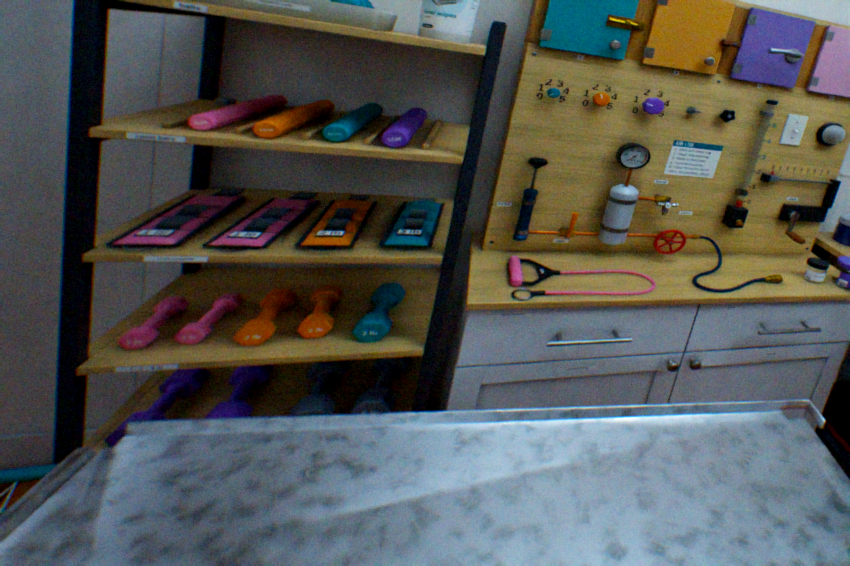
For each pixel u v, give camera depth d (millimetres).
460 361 979
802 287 1270
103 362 785
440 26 883
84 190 711
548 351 1039
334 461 467
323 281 1126
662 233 1241
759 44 1255
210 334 890
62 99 958
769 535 464
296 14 760
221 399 995
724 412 622
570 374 1074
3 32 905
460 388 996
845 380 1941
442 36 889
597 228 1265
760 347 1243
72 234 721
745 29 1233
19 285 1016
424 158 848
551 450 521
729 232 1407
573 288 1063
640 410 590
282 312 988
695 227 1364
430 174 1222
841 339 1331
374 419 512
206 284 1041
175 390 956
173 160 1043
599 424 569
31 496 388
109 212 1031
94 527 378
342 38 1082
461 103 1200
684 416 606
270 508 414
